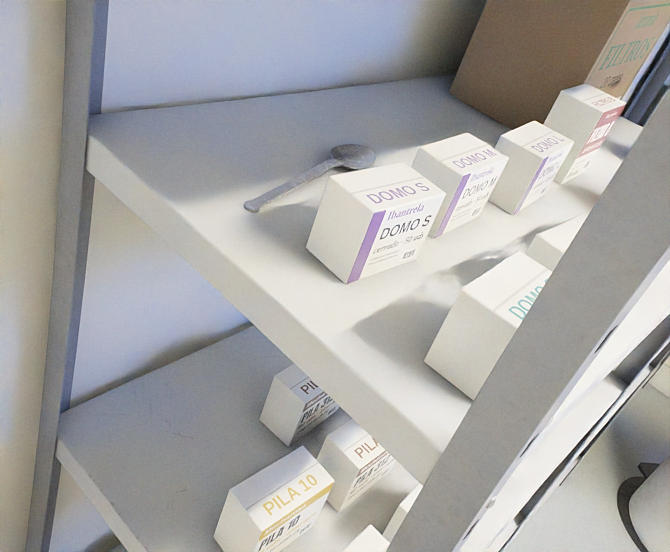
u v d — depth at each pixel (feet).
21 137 1.759
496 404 1.104
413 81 2.834
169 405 2.616
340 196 1.482
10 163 1.780
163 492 2.326
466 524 1.221
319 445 2.683
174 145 1.799
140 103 1.961
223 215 1.609
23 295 2.075
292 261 1.547
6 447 2.450
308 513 2.259
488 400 1.112
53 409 2.311
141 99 1.956
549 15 2.518
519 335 1.039
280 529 2.146
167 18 1.865
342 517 2.460
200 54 2.017
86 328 2.369
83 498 3.043
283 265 1.524
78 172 1.777
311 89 2.496
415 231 1.615
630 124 3.264
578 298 0.961
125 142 1.733
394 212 1.484
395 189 1.539
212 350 2.914
